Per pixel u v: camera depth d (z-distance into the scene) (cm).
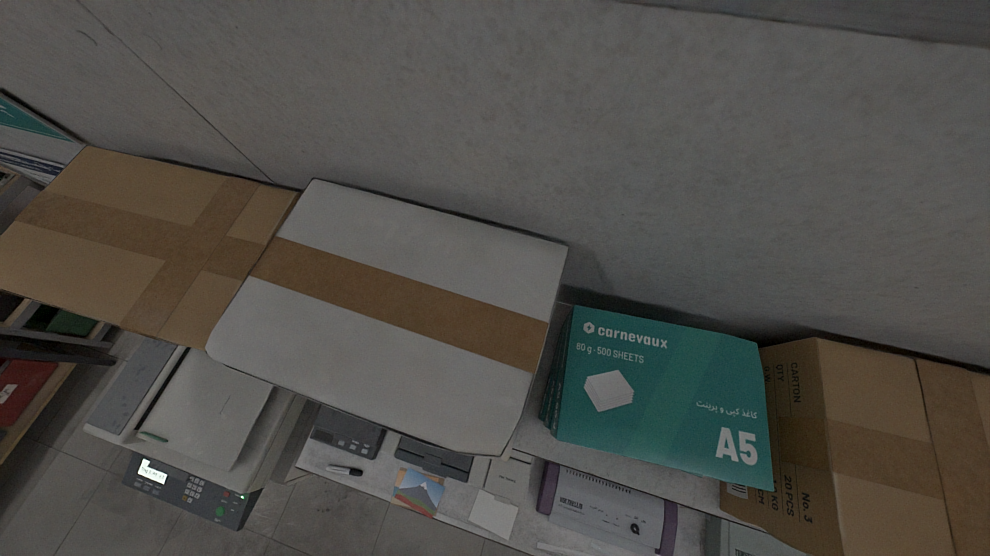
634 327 36.3
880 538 27.4
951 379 31.8
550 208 31.2
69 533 186.1
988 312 26.9
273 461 114.4
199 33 23.6
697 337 35.6
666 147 21.2
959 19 12.2
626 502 101.2
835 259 26.3
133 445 109.9
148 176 41.4
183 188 40.5
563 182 27.2
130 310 34.3
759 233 26.1
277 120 30.7
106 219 39.0
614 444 31.9
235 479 105.0
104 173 41.8
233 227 38.0
